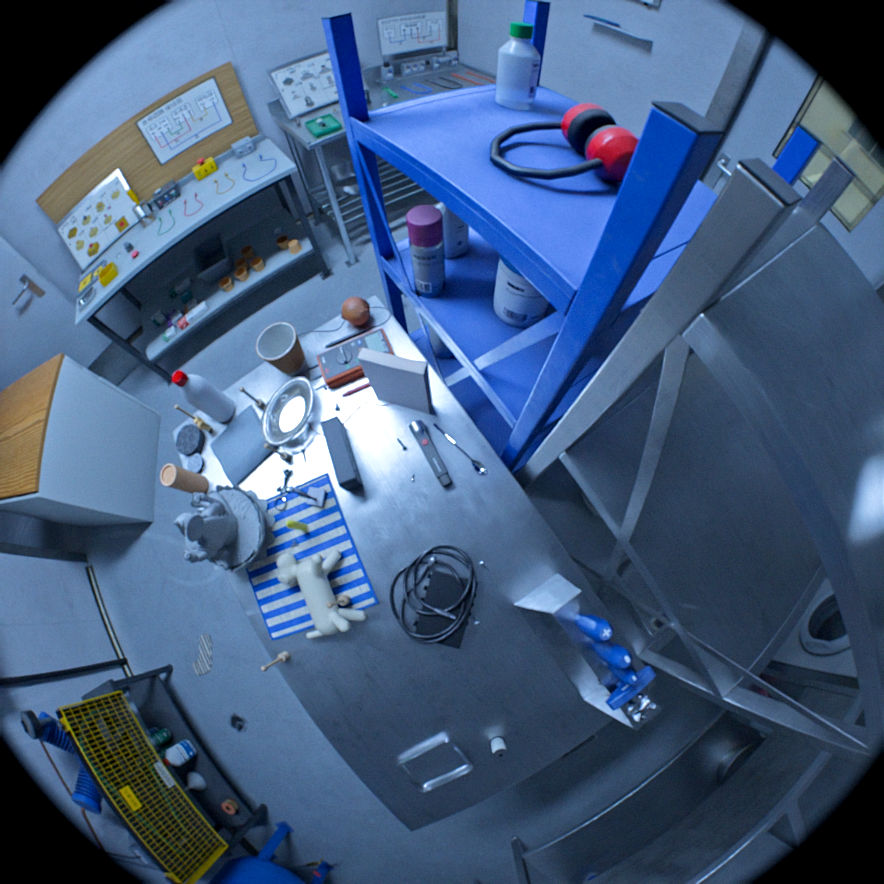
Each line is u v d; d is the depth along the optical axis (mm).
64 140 588
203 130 1093
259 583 714
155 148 995
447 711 642
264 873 688
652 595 785
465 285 739
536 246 334
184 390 661
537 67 353
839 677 694
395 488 774
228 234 1809
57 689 771
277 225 1769
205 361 1791
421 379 656
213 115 1053
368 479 780
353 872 1002
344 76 339
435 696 652
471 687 657
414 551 738
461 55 1366
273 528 748
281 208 1897
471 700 649
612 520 505
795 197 100
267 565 725
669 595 468
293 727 1277
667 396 273
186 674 1324
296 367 825
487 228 353
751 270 211
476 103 445
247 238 1752
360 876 993
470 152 389
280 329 788
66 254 1074
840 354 191
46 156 568
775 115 527
